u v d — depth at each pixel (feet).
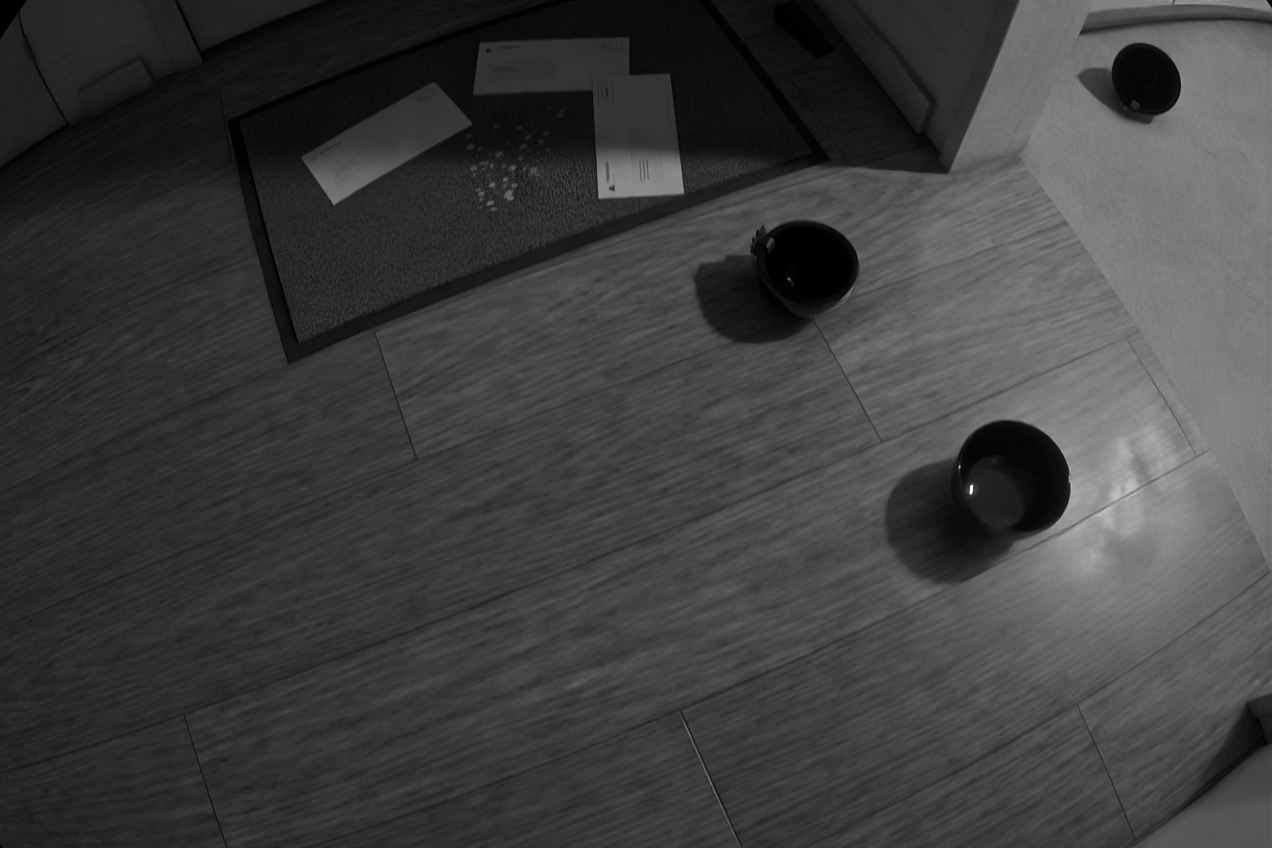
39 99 3.984
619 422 3.599
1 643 3.193
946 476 3.516
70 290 3.865
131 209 4.041
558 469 3.523
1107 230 3.996
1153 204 4.072
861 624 3.294
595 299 3.812
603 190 3.990
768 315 3.786
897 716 3.162
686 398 3.640
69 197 4.096
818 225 3.676
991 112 3.728
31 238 4.003
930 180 4.077
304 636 3.262
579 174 4.035
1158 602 3.308
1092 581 3.347
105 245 3.961
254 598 3.314
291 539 3.407
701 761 3.107
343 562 3.375
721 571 3.372
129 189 4.093
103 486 3.481
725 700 3.190
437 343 3.732
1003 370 3.698
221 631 3.261
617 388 3.655
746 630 3.288
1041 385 3.673
